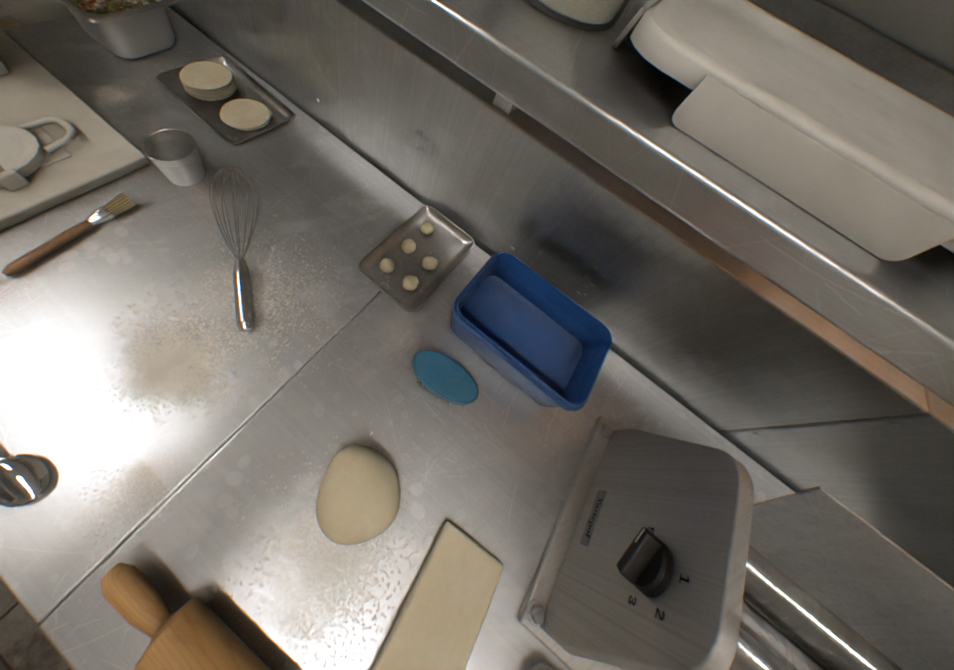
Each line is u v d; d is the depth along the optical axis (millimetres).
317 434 468
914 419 411
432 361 510
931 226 169
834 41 299
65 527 371
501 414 540
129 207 554
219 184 621
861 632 318
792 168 186
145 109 664
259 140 693
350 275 595
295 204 639
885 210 175
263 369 491
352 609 392
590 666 408
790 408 504
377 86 592
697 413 629
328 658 370
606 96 203
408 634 384
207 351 486
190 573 376
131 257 524
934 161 203
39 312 461
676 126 204
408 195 715
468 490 478
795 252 181
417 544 435
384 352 544
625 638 318
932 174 192
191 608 338
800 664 305
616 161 207
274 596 383
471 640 393
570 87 199
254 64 777
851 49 296
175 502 401
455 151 579
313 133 737
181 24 806
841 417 465
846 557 296
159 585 366
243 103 718
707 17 235
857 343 426
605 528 428
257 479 429
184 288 520
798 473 575
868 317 180
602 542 417
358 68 592
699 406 615
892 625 302
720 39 219
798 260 183
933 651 294
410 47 513
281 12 619
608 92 206
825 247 179
